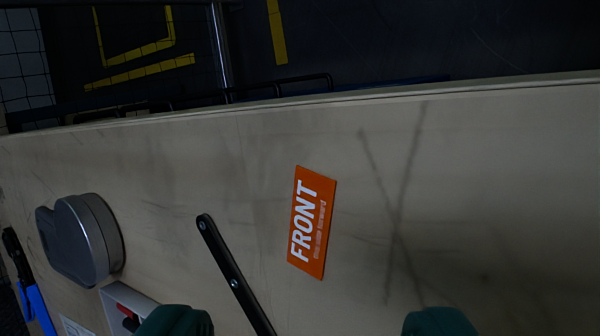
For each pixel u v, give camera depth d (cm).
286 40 133.3
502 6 91.3
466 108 15.1
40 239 51.6
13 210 63.3
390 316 19.8
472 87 14.8
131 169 32.3
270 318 25.9
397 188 17.8
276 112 21.0
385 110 17.2
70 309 56.0
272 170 22.3
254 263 25.4
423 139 16.5
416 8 104.3
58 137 41.2
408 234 18.0
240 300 26.4
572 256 13.9
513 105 14.0
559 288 14.4
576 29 82.9
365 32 115.2
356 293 20.8
